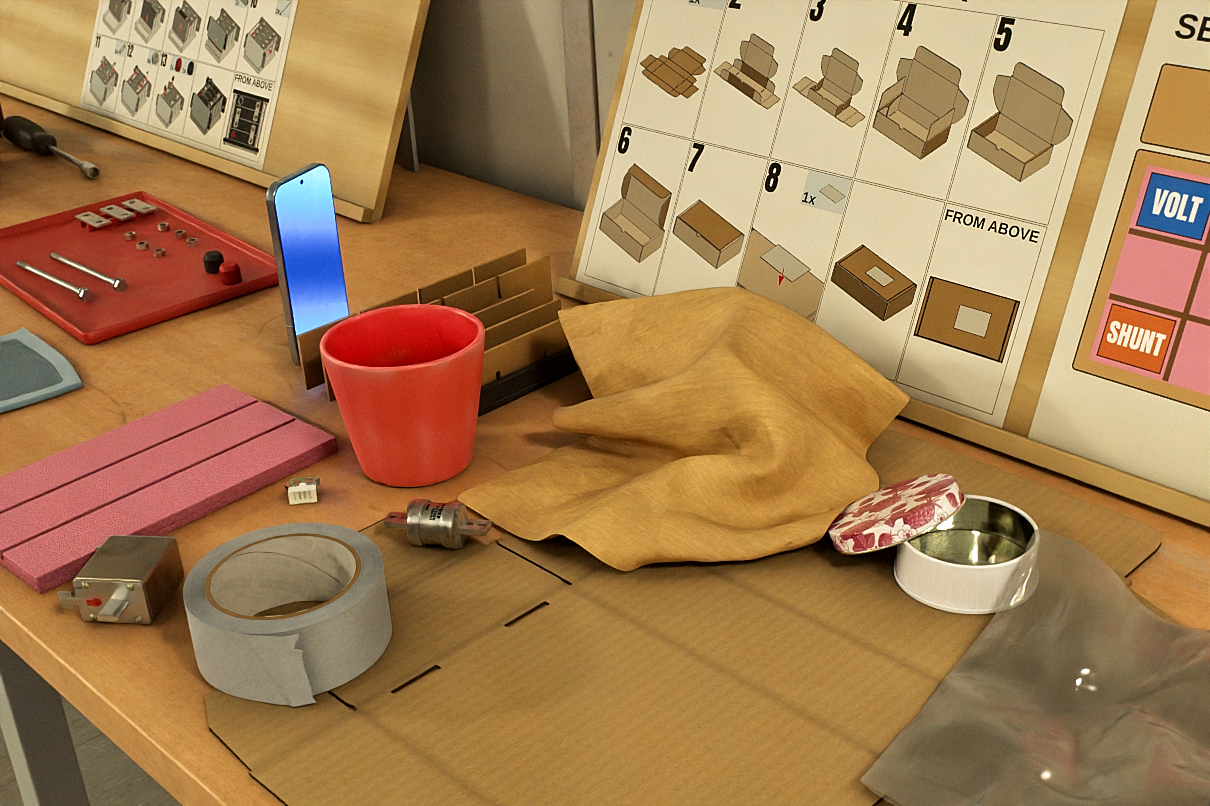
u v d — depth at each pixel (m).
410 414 0.974
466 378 0.985
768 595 0.873
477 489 0.995
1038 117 1.010
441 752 0.764
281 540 0.873
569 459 1.021
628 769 0.745
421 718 0.789
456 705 0.797
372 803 0.733
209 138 1.685
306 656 0.799
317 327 1.134
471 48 1.540
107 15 1.852
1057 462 0.978
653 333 1.036
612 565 0.893
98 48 1.863
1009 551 0.888
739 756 0.750
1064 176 0.996
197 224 1.489
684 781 0.735
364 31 1.507
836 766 0.739
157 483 1.012
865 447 1.010
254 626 0.794
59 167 1.706
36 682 1.182
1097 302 0.976
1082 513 0.934
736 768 0.742
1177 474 0.936
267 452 1.043
